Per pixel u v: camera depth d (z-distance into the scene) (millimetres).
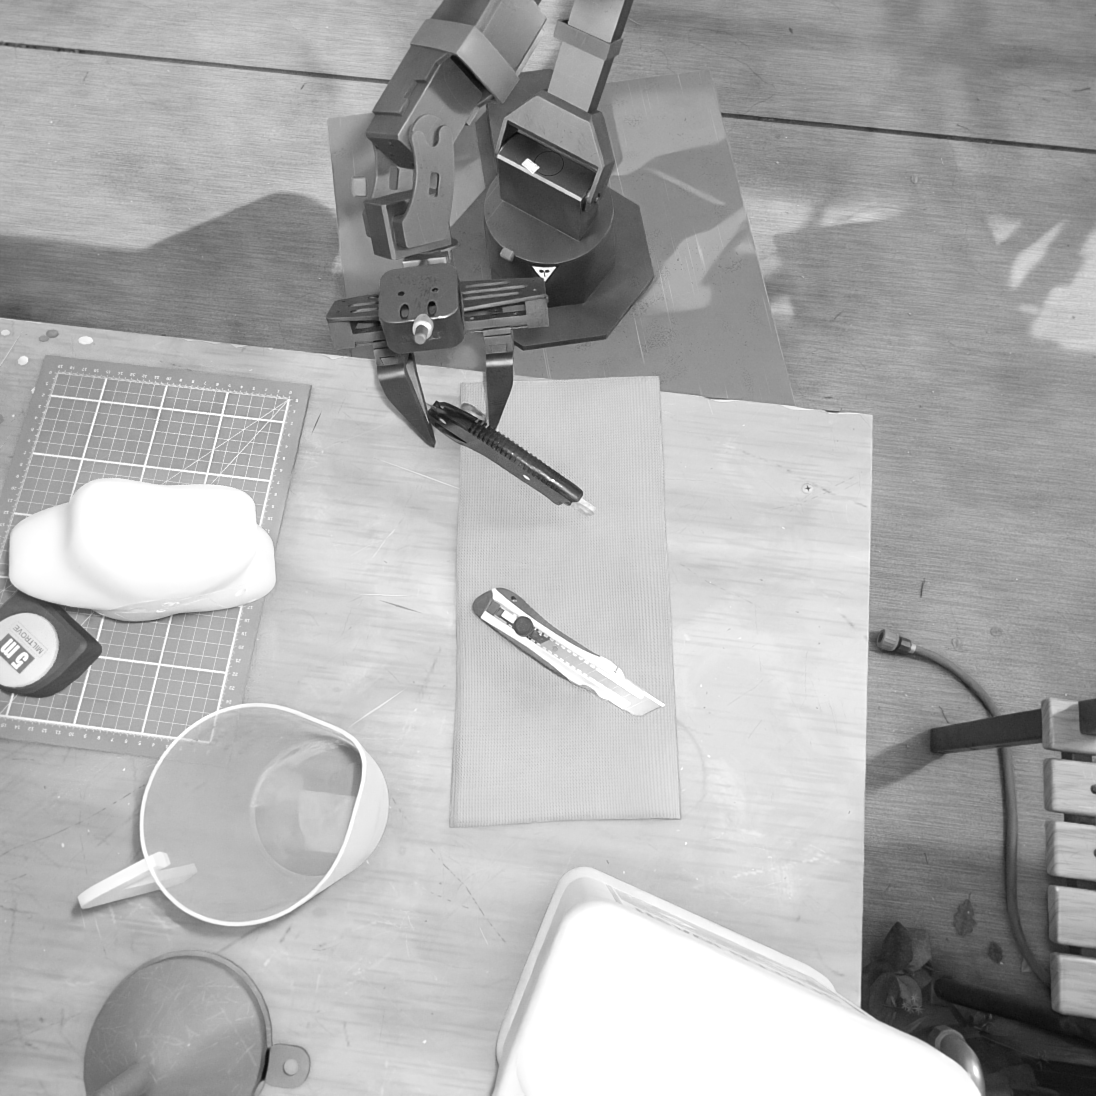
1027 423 1620
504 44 515
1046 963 1361
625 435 684
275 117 1822
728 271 897
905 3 1903
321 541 662
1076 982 962
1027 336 1672
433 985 575
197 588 548
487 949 582
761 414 691
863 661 635
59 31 1888
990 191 1765
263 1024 564
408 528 665
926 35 1878
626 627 641
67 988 576
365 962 580
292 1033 568
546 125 743
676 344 873
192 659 634
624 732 619
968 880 1396
